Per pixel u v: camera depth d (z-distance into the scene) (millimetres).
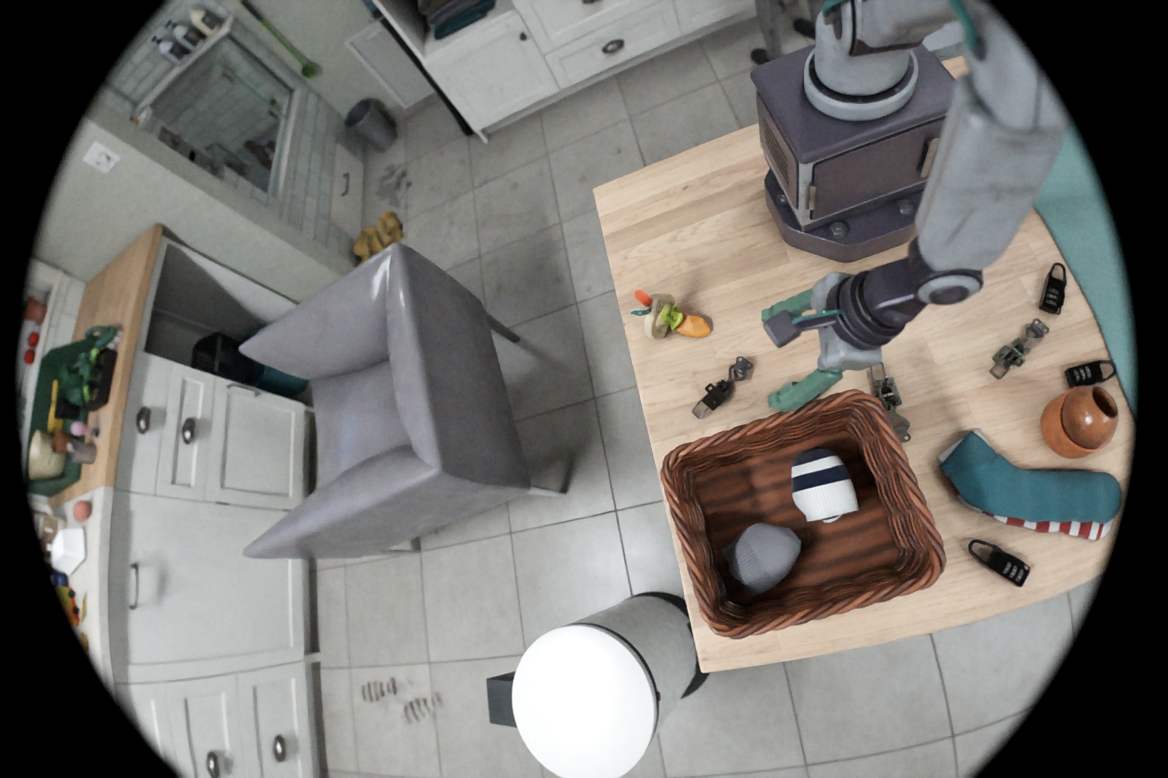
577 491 1680
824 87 499
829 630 556
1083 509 465
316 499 1191
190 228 1765
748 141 793
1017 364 552
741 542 568
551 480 1728
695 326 717
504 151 2319
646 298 666
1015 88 169
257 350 1470
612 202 862
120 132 1328
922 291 334
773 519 611
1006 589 493
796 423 562
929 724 1109
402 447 1210
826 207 602
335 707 1792
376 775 1644
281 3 1995
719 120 1904
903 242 645
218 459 1722
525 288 2024
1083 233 549
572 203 2061
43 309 1618
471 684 1618
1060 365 531
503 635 1629
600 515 1625
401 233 2421
